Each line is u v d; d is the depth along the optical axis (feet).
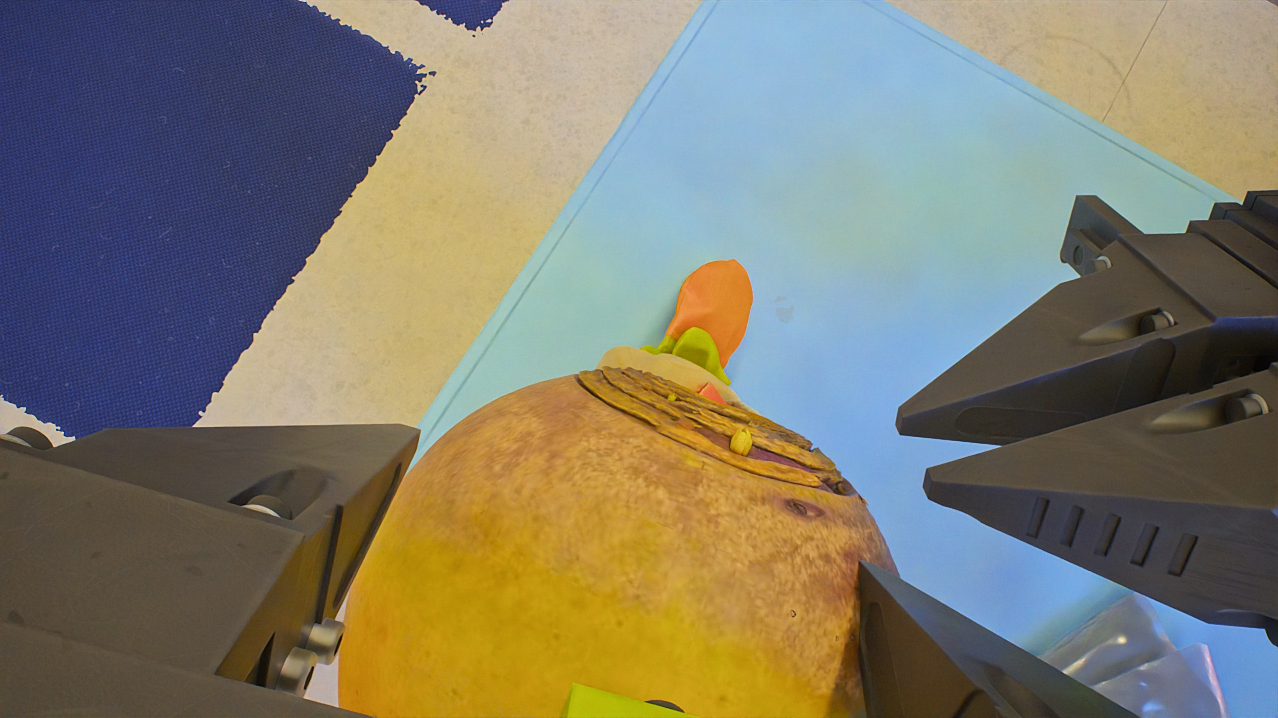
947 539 1.073
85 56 1.151
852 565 0.525
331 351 1.090
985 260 1.150
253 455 0.373
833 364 1.111
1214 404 0.530
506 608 0.462
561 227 1.131
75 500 0.279
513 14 1.196
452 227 1.130
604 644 0.447
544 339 1.100
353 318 1.100
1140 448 0.517
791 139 1.171
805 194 1.156
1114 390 0.607
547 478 0.503
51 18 1.159
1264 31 1.247
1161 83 1.222
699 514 0.490
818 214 1.151
